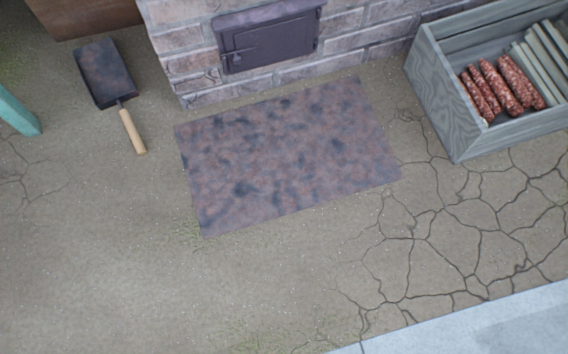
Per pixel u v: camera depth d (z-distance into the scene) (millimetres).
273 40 973
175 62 980
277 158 1109
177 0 832
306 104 1165
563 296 978
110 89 1174
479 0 1113
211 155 1114
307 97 1173
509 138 1044
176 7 846
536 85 1133
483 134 950
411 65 1145
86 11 1180
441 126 1092
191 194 1076
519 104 1111
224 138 1131
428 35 1031
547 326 956
